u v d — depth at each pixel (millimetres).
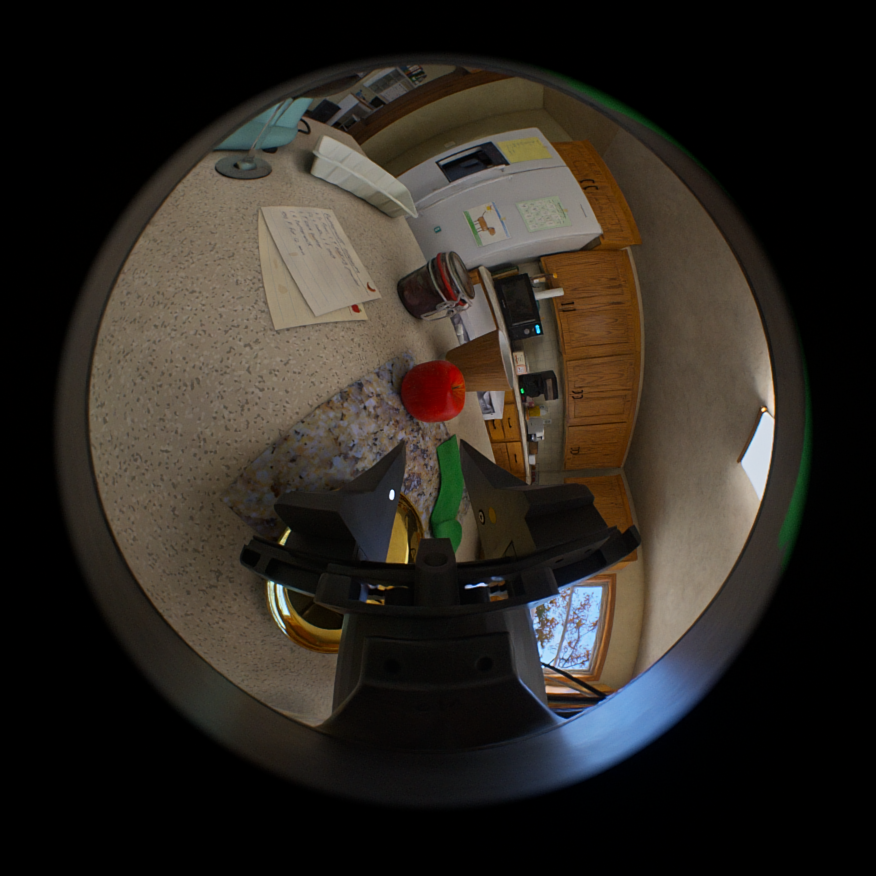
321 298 126
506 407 1659
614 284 790
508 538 59
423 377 189
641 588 748
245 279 69
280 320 101
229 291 62
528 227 601
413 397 195
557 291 1038
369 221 168
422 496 240
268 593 63
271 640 55
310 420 126
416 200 634
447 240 826
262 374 96
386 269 204
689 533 413
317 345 133
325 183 87
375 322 190
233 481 76
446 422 316
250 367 88
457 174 497
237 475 79
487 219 653
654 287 575
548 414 2109
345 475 149
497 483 75
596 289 906
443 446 292
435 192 571
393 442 203
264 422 98
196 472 55
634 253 574
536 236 624
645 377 1206
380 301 196
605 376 1288
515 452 1935
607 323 1022
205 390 62
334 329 146
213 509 61
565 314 1169
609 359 1183
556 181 292
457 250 855
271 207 54
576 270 896
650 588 626
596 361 1261
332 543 53
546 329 1551
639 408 1440
